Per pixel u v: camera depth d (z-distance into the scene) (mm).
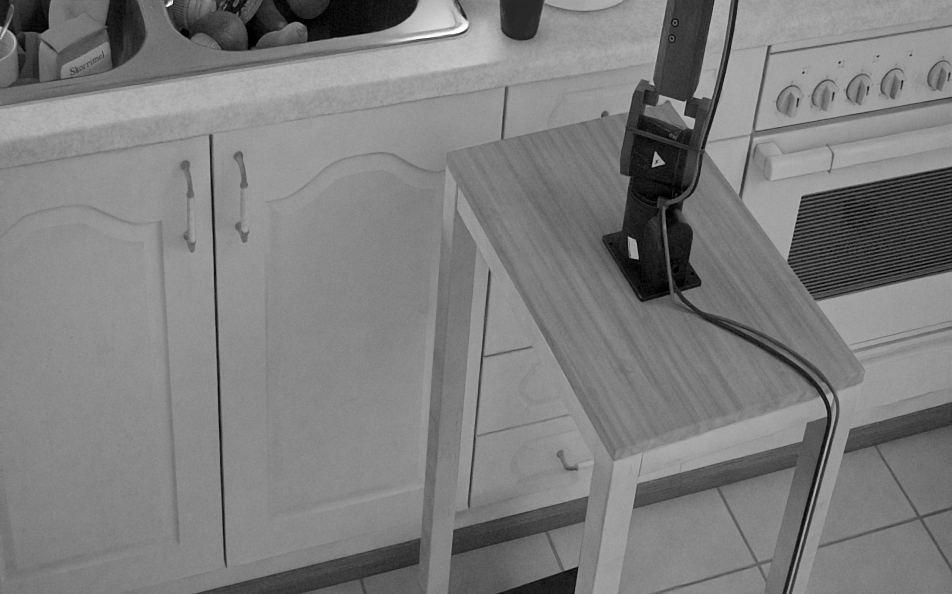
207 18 2245
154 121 1892
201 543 2357
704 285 1788
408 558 2637
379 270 2185
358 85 1973
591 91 2147
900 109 2385
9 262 1961
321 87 1961
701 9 1658
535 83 2102
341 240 2132
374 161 2082
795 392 1683
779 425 1704
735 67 2212
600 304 1751
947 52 2346
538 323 1736
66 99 1901
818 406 1716
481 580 2642
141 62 1960
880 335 2658
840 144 2318
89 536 2268
